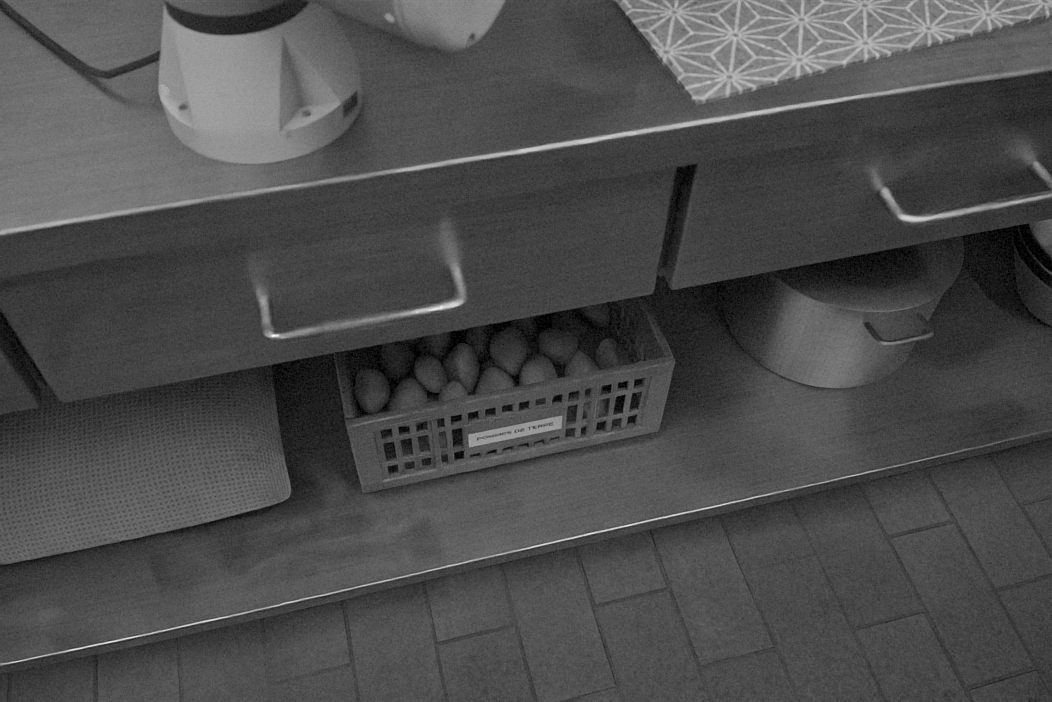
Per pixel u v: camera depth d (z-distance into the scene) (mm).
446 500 1225
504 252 714
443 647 1332
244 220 605
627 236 735
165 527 1130
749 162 704
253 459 1146
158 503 1116
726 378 1350
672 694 1297
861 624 1361
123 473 1108
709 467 1261
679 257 772
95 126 625
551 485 1241
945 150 749
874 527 1455
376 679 1304
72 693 1284
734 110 644
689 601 1379
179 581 1154
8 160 604
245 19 546
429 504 1221
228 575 1159
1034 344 1395
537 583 1392
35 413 1140
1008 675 1317
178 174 598
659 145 643
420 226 671
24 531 1092
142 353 704
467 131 628
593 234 723
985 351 1386
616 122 635
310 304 707
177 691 1290
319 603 1158
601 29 698
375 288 710
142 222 586
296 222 617
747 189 727
